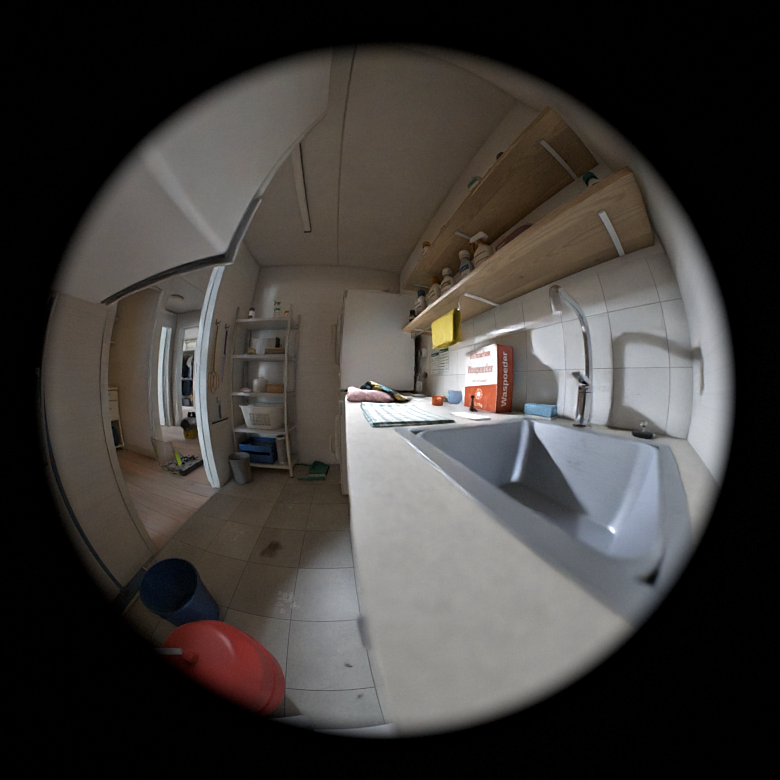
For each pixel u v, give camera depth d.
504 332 0.602
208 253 0.113
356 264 1.816
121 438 0.730
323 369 1.858
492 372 0.526
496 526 0.078
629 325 0.159
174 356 2.089
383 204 0.949
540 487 0.298
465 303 0.654
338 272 1.829
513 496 0.311
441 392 1.113
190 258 0.105
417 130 0.318
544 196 0.237
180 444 1.532
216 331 1.060
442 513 0.099
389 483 0.141
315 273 1.765
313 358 1.826
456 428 0.327
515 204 0.326
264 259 1.462
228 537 0.606
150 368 0.946
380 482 0.142
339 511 1.115
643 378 0.138
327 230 1.215
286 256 1.503
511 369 0.515
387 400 0.745
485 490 0.116
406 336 1.380
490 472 0.351
